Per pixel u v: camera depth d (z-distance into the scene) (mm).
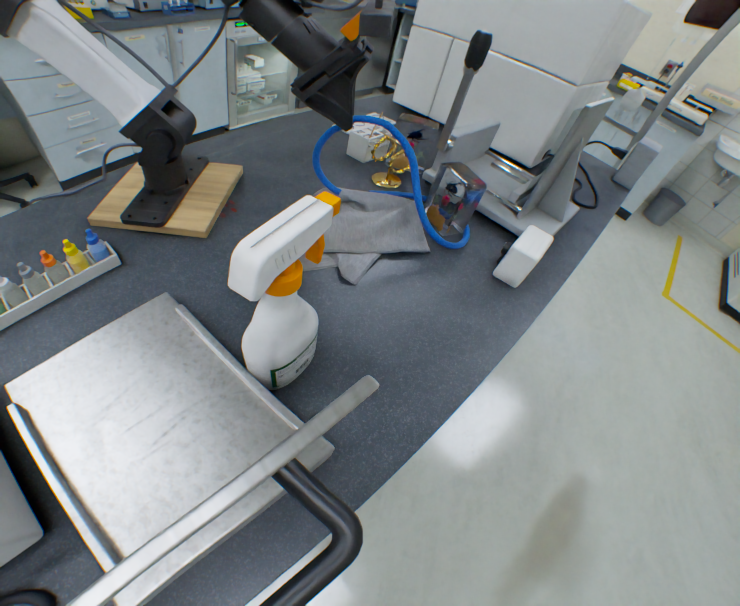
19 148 1817
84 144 1611
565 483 1206
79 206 514
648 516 1141
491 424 1330
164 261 473
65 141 1526
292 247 240
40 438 282
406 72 842
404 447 371
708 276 2299
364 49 363
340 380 409
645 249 2322
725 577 1035
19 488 258
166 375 354
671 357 1703
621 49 658
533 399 1426
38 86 1271
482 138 679
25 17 296
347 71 393
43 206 501
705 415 1490
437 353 453
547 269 593
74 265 408
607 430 1375
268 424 343
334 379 409
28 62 1197
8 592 227
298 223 240
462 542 1034
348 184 650
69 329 383
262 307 299
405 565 966
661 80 2182
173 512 272
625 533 1091
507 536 1059
